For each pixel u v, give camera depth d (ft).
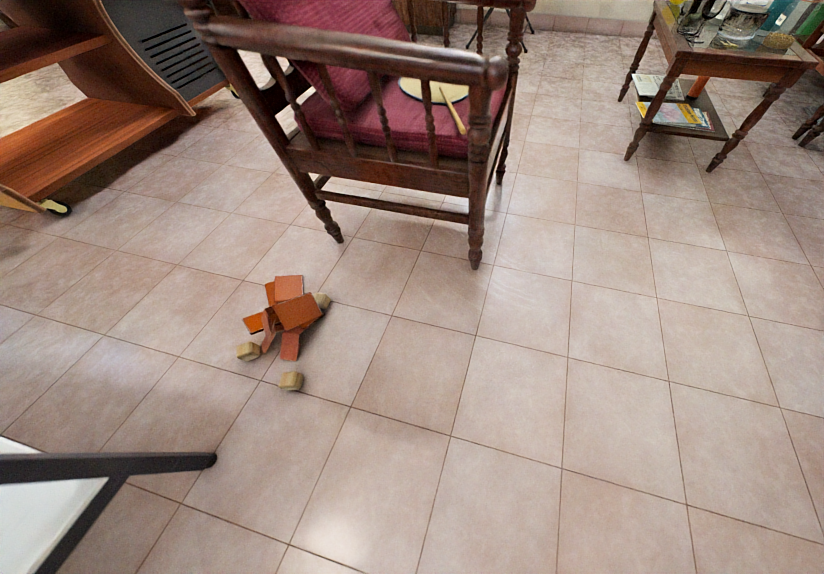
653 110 3.761
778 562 1.890
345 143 2.407
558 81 6.093
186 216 3.758
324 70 1.771
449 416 2.392
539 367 2.625
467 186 2.251
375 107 2.308
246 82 1.948
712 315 2.926
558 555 1.910
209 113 5.318
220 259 3.347
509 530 1.982
